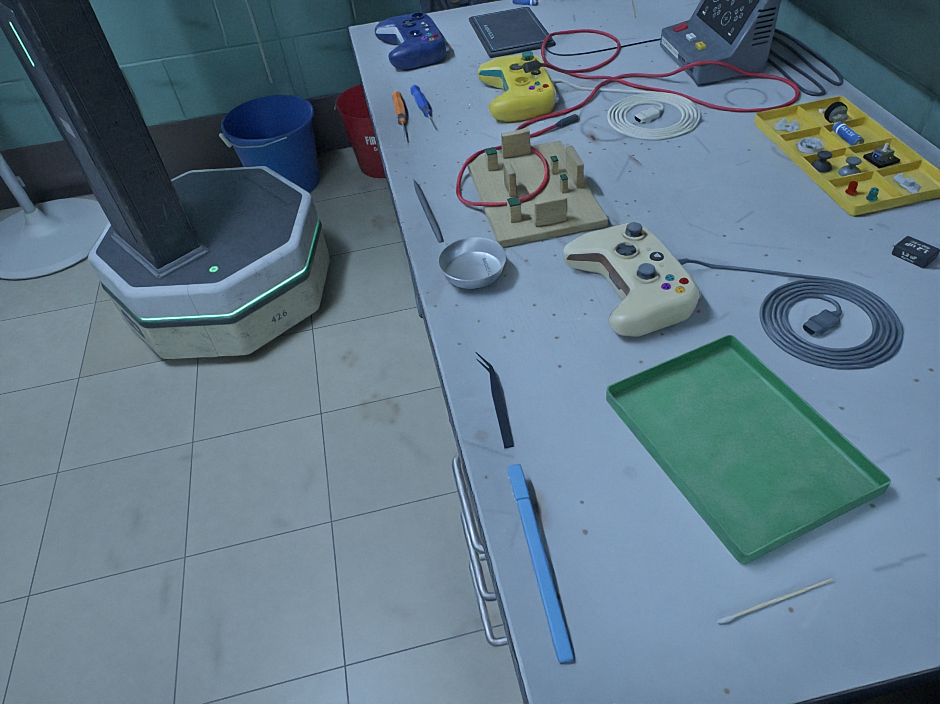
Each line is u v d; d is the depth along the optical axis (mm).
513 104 1070
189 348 1799
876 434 654
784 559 579
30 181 2399
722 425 671
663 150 1006
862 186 906
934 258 800
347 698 1256
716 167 966
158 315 1719
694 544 594
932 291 772
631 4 1357
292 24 2232
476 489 648
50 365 1901
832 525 596
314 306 1896
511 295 824
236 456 1641
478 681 1256
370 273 2057
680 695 516
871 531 590
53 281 2151
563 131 1065
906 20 969
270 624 1359
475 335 784
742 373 712
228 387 1793
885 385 691
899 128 991
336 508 1522
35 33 1307
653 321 743
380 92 1200
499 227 896
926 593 553
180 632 1365
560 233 888
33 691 1315
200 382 1813
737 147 995
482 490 646
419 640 1314
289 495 1555
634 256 794
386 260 2093
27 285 2148
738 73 1116
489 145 1055
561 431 684
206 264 1724
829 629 539
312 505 1533
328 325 1920
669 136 1022
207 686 1292
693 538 598
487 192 951
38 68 1416
